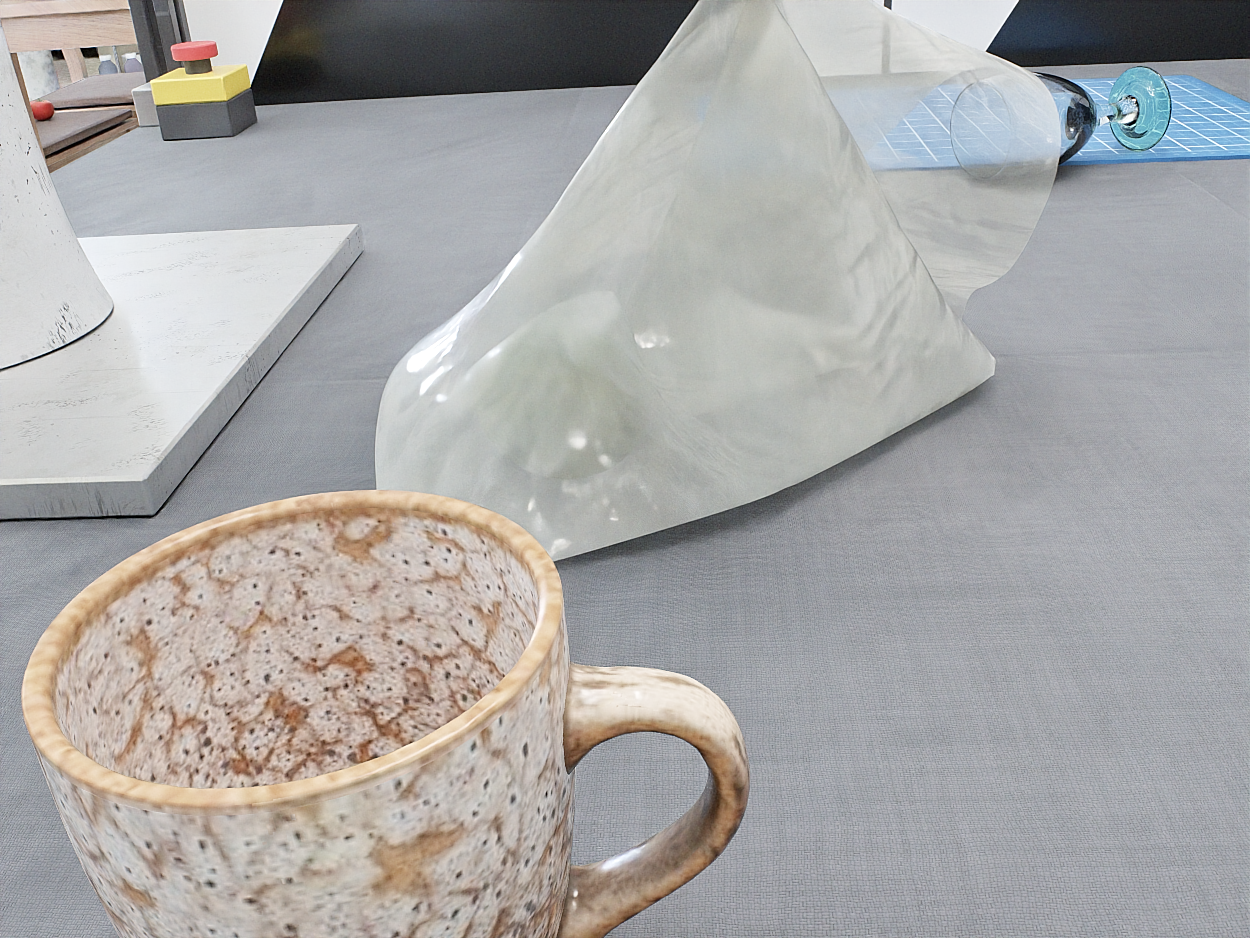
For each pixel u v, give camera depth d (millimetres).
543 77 1182
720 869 275
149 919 177
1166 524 397
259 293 612
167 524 437
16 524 443
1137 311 569
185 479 468
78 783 168
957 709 320
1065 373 510
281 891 169
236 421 515
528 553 214
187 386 507
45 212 556
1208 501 409
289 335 591
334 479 461
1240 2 1119
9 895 279
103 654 212
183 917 173
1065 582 371
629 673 206
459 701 252
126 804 164
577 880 228
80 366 535
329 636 249
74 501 439
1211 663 331
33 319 546
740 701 329
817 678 336
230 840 164
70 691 199
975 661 338
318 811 163
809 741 313
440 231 758
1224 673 327
